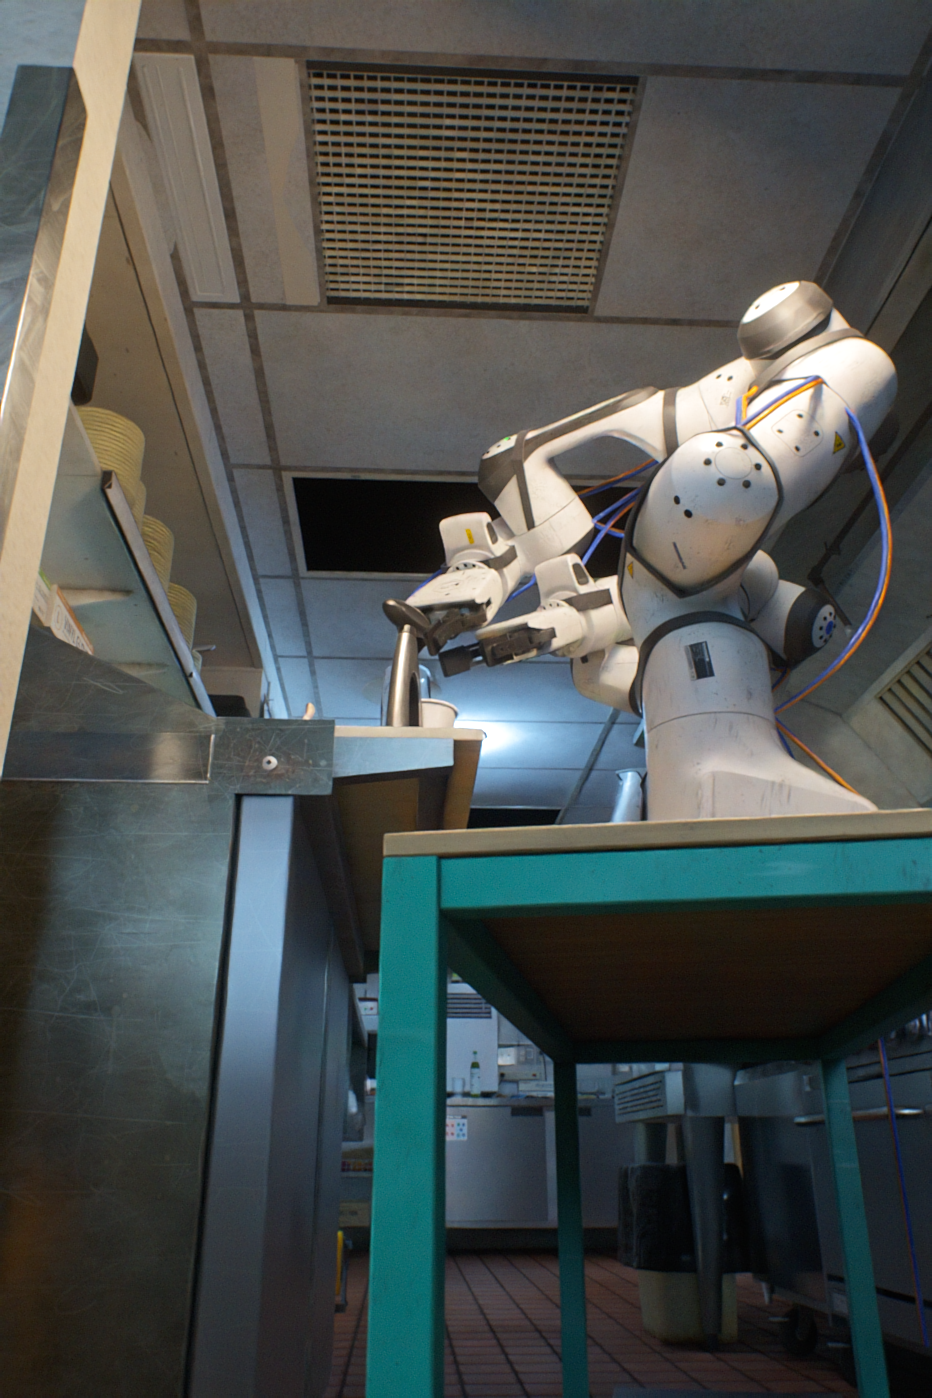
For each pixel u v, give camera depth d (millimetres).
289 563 3421
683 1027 1594
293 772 1036
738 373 1270
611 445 2845
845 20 1788
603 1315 4013
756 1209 3289
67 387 919
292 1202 1103
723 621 931
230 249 2242
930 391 2398
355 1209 6704
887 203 2021
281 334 2471
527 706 4490
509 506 1414
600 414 1341
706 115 1949
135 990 951
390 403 2686
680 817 854
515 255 2476
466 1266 5846
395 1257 598
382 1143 623
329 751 1048
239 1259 874
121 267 2100
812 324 1113
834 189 2099
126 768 1031
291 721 1059
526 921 880
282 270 2291
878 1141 2368
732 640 913
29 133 882
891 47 1832
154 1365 838
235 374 2598
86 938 967
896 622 3476
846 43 1825
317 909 1333
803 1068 2937
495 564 1394
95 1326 847
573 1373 1586
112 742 1041
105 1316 850
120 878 990
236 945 975
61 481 2152
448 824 1337
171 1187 889
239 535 3230
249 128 1978
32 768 1027
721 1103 3543
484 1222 6453
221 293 2349
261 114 1950
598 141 2008
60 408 902
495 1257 6372
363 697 4407
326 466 2942
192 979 957
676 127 1971
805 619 1655
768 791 842
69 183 909
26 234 838
